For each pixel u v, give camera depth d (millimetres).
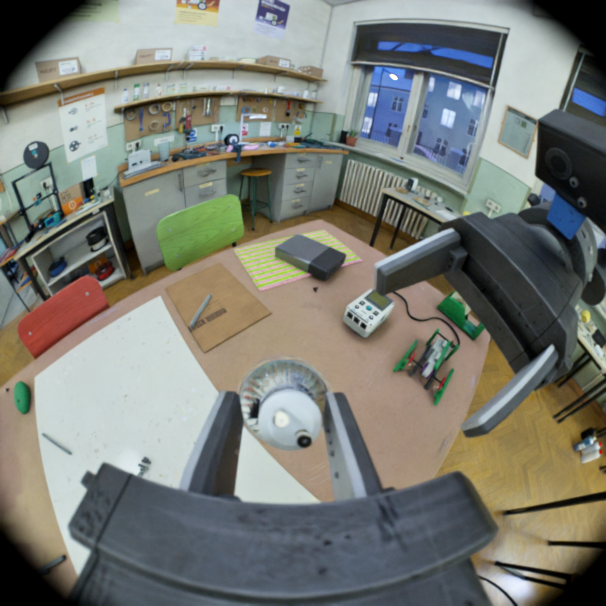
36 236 663
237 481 272
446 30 647
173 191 1341
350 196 2707
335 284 633
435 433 362
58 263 953
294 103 2016
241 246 711
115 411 292
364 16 884
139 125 1093
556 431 894
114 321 431
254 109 1757
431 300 650
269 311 528
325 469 309
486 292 115
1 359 555
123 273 1477
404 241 2570
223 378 400
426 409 400
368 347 497
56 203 873
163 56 639
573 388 1189
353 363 464
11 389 176
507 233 94
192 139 1617
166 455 272
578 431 821
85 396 283
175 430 308
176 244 682
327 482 292
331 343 493
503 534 453
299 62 1555
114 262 1559
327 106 2121
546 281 71
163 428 304
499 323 106
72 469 166
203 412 344
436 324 578
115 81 597
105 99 660
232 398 89
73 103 462
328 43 1409
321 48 1481
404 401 411
